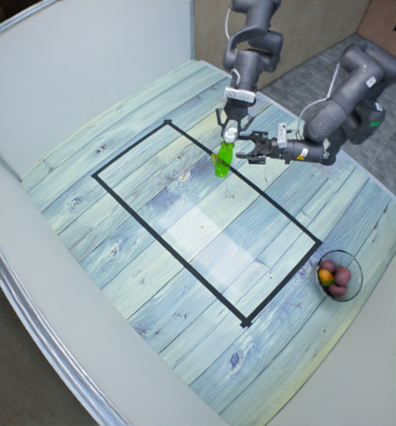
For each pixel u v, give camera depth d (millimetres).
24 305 318
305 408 704
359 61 574
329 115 639
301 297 953
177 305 968
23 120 995
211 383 869
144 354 742
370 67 561
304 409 704
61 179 1178
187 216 1083
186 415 546
